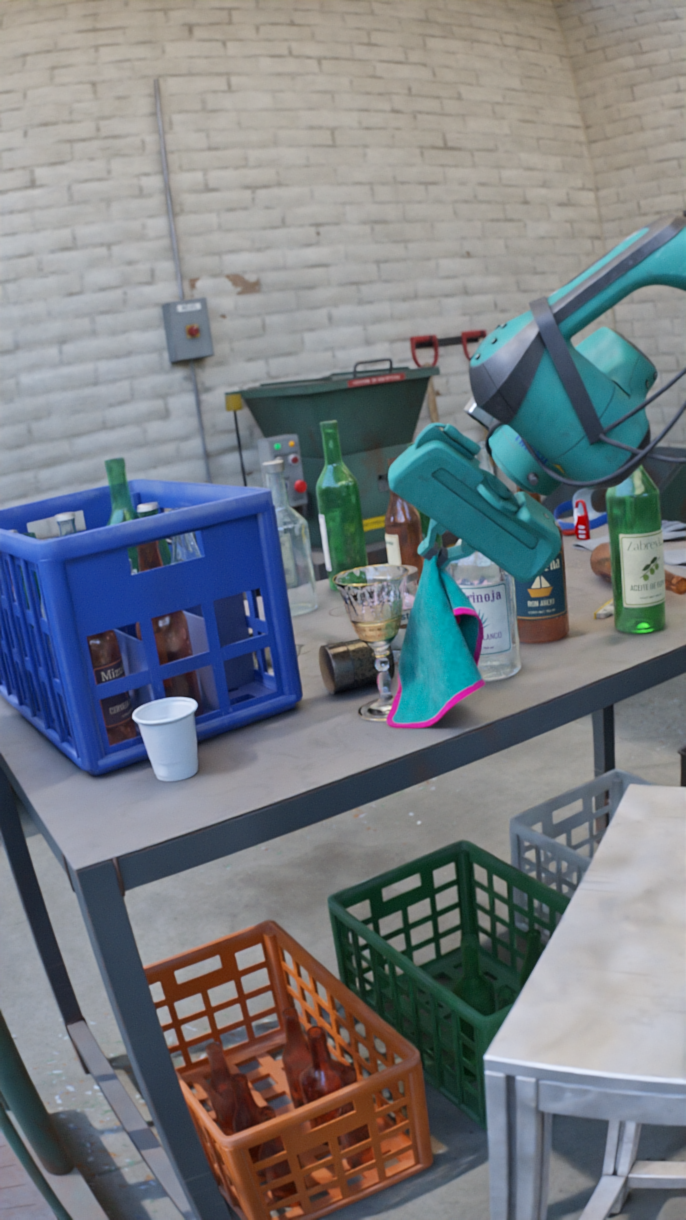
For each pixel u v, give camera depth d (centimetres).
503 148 401.0
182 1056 167.9
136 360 338.2
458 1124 148.1
